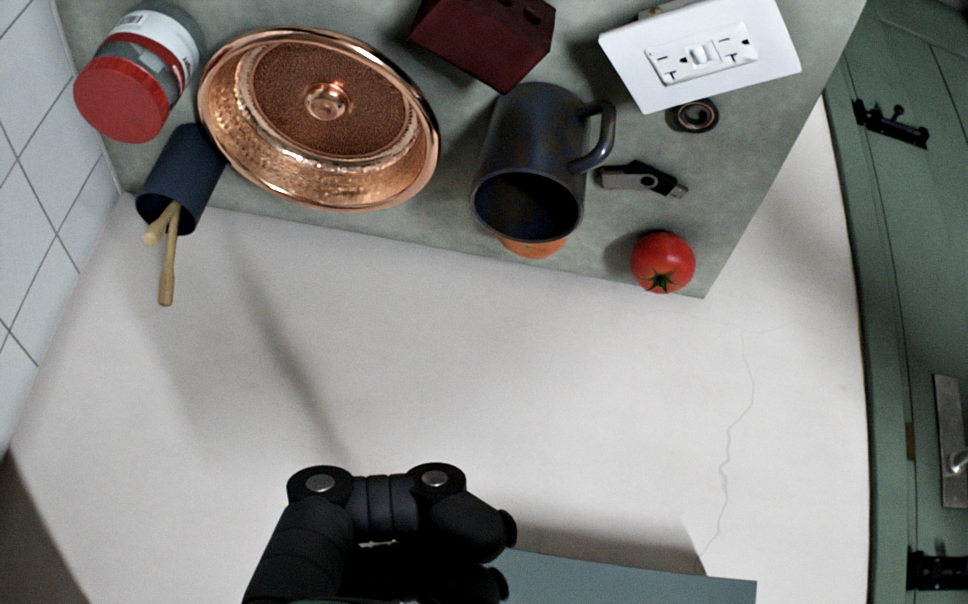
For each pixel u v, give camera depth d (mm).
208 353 671
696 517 625
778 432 675
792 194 841
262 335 686
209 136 584
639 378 695
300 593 181
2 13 452
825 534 621
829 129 914
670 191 593
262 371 667
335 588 198
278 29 484
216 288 708
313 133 620
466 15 435
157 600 545
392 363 683
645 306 738
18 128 524
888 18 1116
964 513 638
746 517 627
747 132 535
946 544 619
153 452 614
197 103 556
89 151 654
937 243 833
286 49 543
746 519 626
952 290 795
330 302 711
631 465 648
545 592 506
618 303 737
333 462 628
